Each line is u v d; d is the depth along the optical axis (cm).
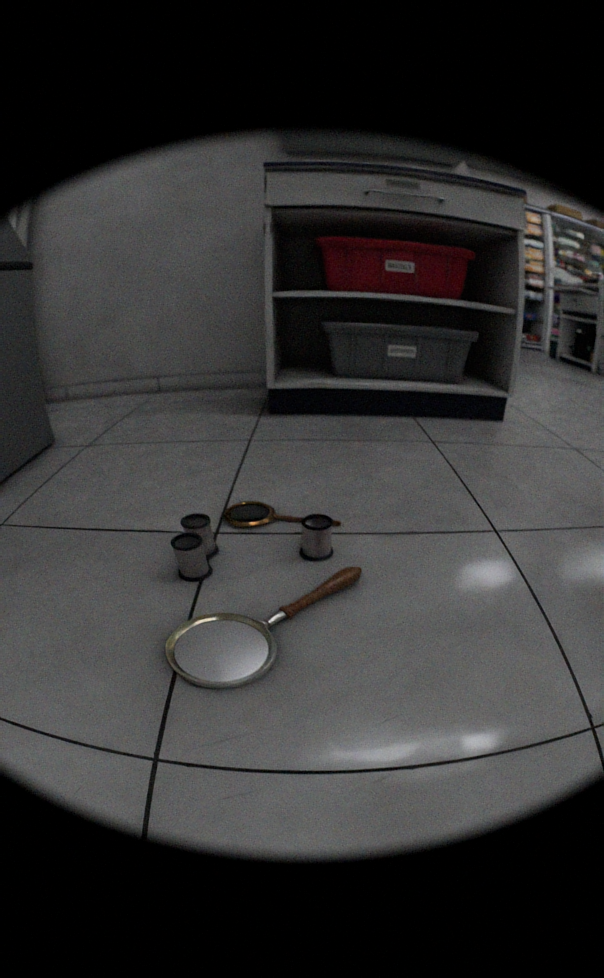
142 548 56.0
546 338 356.4
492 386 109.1
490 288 99.5
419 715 31.2
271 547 56.8
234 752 27.5
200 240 107.1
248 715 31.7
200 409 119.3
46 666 34.4
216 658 37.4
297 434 97.6
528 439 98.3
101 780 22.0
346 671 37.0
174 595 47.3
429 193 65.0
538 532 58.8
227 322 128.7
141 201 92.9
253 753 27.5
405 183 63.3
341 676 36.4
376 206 69.2
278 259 99.9
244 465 81.6
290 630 42.5
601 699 28.5
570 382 193.6
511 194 61.5
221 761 26.3
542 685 32.4
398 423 106.0
